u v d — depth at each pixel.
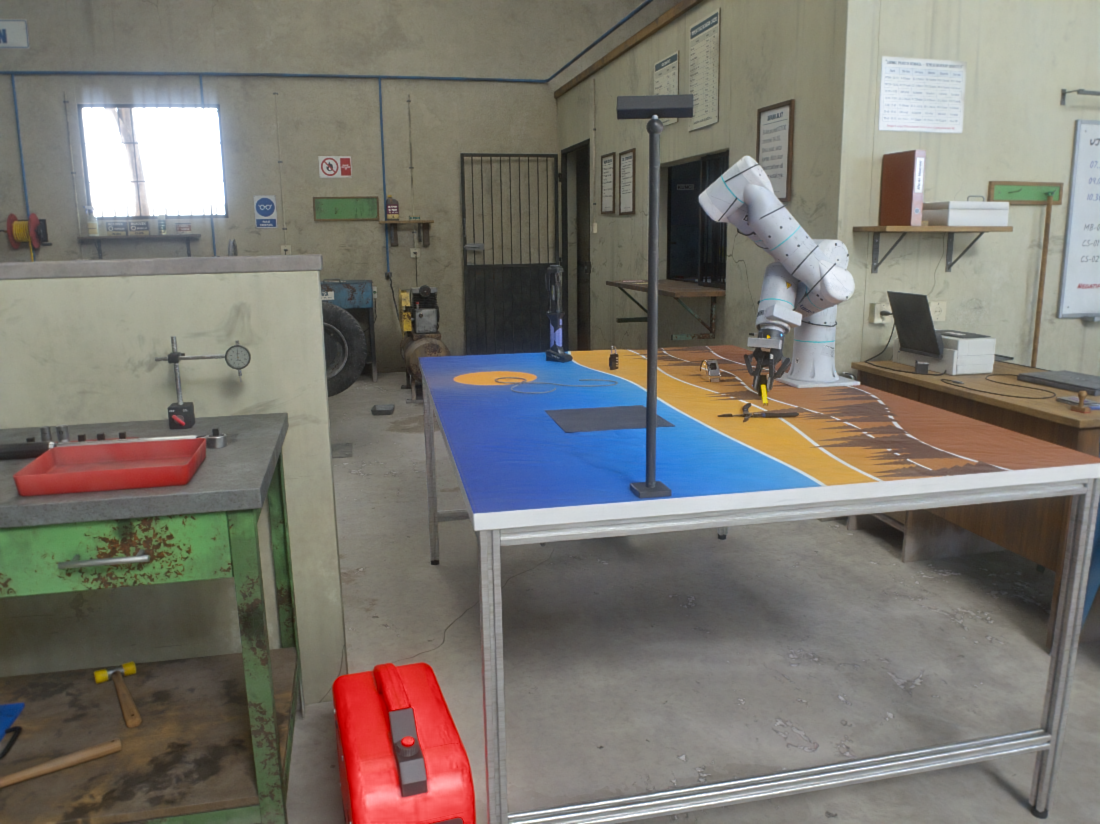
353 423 5.934
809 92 3.656
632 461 1.699
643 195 5.821
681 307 5.271
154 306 2.040
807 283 2.298
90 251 7.322
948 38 3.458
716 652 2.618
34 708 1.955
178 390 1.980
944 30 3.446
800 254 2.265
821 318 2.494
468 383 2.626
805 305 2.370
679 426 2.004
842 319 3.608
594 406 2.250
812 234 3.714
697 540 3.586
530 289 8.149
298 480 2.210
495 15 7.715
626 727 2.221
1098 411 2.523
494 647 1.467
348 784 1.523
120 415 2.073
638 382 2.608
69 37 6.943
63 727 1.878
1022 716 2.226
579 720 2.257
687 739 2.163
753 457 1.718
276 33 7.316
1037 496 1.634
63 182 7.159
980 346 3.178
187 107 7.297
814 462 1.674
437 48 7.657
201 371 2.097
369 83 7.583
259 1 7.231
